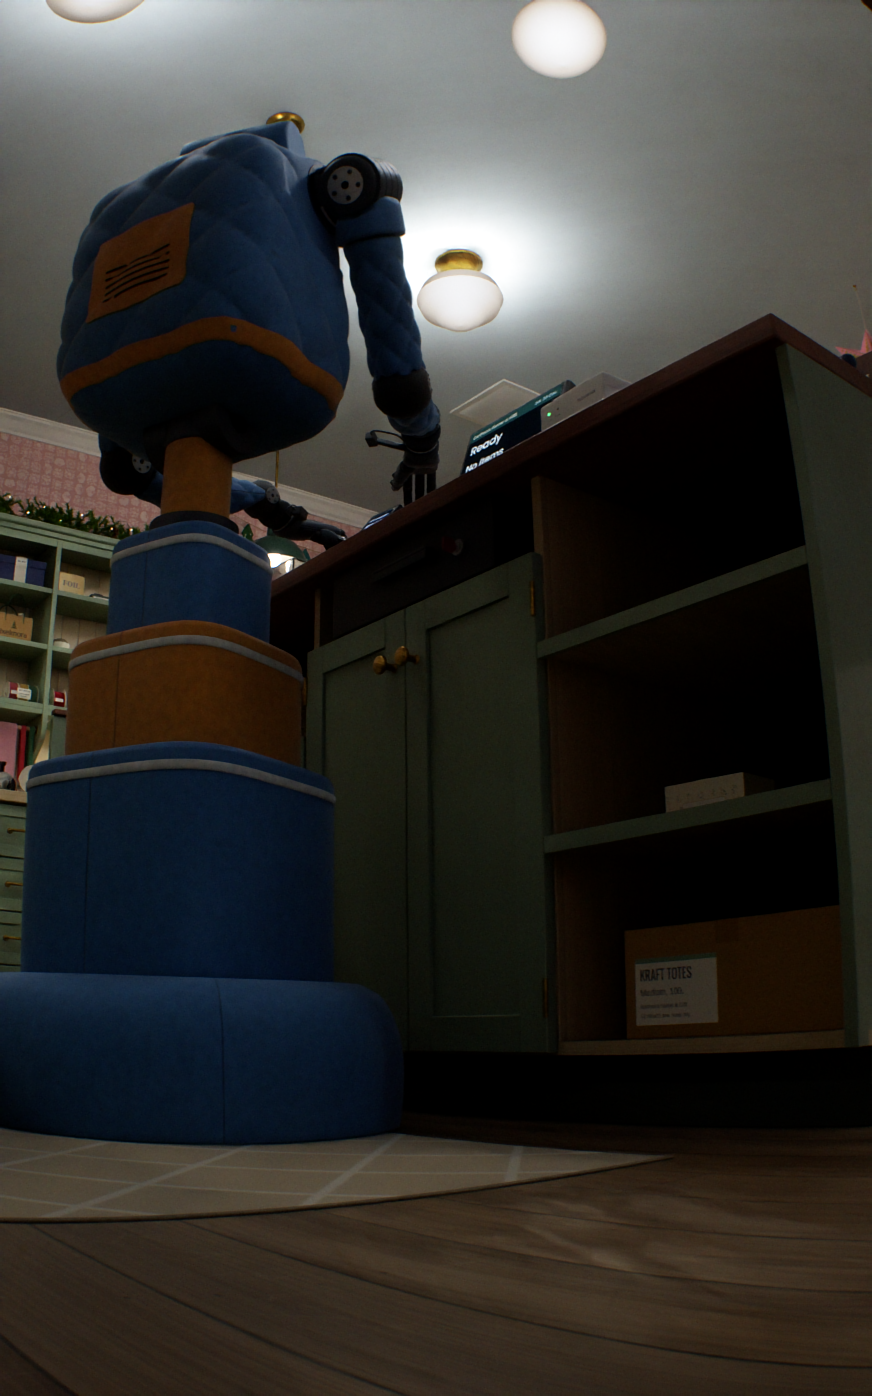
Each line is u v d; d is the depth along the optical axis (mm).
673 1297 487
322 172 1668
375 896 1787
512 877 1551
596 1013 1499
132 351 1557
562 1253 614
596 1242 641
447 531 1782
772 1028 1284
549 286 4162
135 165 3426
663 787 1675
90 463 5210
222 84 3084
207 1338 427
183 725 1407
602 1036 1497
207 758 1358
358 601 1947
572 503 1689
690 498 1730
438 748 1721
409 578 1842
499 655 1645
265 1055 1213
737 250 3891
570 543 1666
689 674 1662
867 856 1162
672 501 1741
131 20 2767
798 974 1271
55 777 1423
